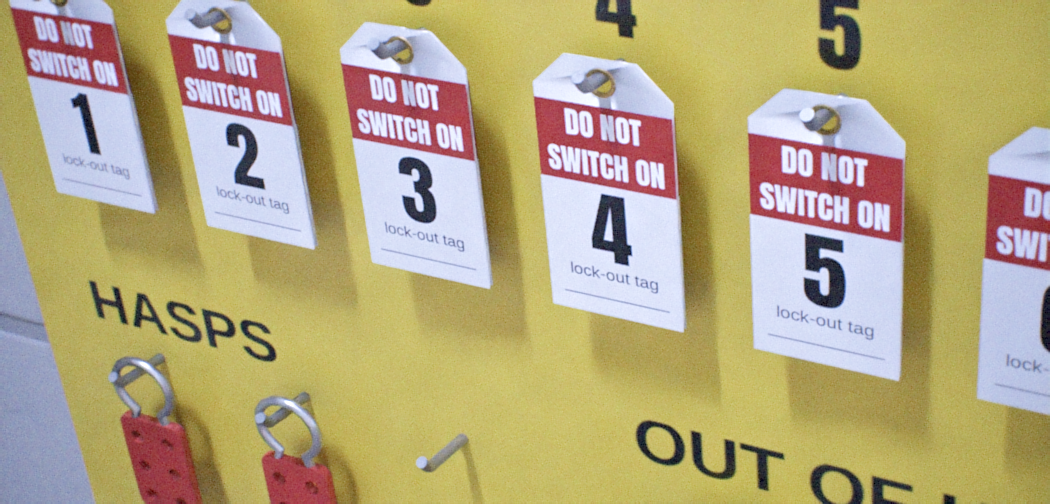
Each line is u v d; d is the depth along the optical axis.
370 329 0.987
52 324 1.121
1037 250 0.742
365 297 0.976
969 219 0.776
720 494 0.928
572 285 0.870
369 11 0.873
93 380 1.130
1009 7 0.717
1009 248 0.747
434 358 0.976
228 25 0.891
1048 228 0.734
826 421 0.870
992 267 0.756
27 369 1.199
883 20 0.746
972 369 0.815
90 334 1.108
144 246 1.041
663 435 0.925
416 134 0.868
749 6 0.773
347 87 0.874
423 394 0.994
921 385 0.833
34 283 1.108
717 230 0.842
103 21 0.931
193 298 1.044
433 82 0.847
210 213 0.965
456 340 0.960
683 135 0.823
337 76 0.904
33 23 0.955
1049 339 0.760
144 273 1.053
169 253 1.034
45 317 1.120
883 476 0.871
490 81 0.860
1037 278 0.748
